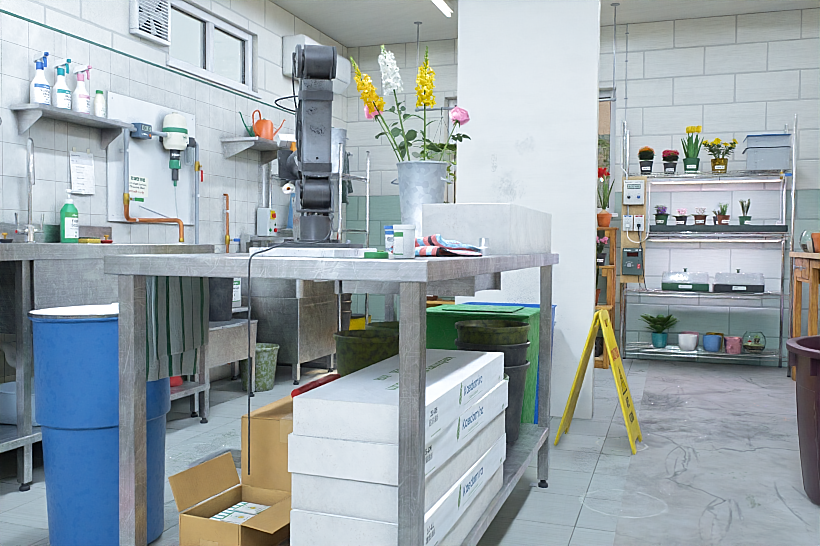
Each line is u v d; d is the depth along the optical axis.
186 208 4.573
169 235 4.442
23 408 2.695
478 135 4.076
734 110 5.763
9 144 3.360
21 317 2.685
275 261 1.400
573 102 3.905
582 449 3.337
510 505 2.609
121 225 4.054
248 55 5.322
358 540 1.427
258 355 4.536
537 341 3.204
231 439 3.455
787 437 3.581
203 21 4.854
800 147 5.622
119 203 4.019
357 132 6.796
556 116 3.936
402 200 2.798
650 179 5.978
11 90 3.365
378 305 6.778
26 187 3.389
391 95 6.678
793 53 5.617
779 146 5.262
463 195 4.114
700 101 5.840
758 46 5.695
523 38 3.981
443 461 1.546
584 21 3.875
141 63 4.180
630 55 6.002
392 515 1.412
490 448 1.939
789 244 5.665
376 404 1.418
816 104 5.578
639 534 2.356
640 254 5.505
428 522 1.434
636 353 5.594
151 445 2.207
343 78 6.268
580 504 2.625
